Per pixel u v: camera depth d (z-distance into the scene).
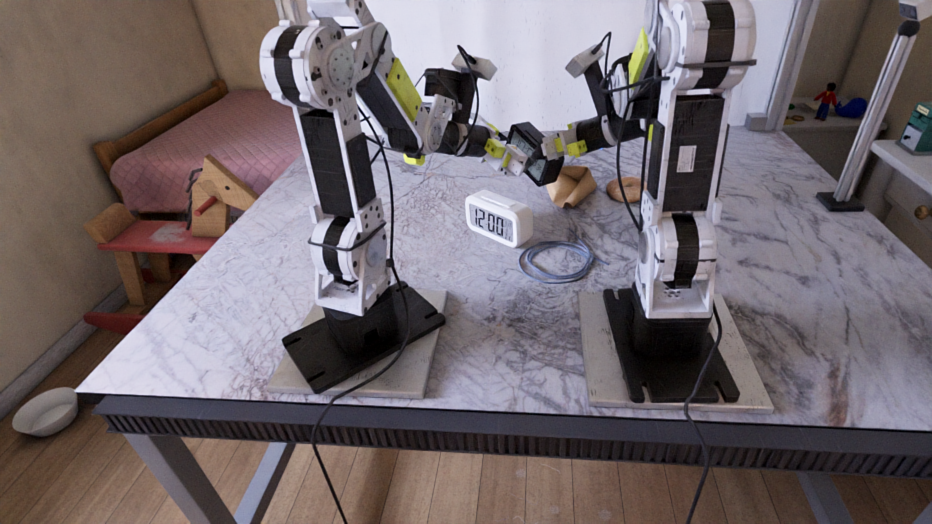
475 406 0.631
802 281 0.785
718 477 1.281
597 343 0.689
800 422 0.580
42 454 1.483
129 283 1.770
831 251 0.843
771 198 1.000
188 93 2.442
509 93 1.339
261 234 1.023
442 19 1.249
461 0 1.222
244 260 0.947
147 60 2.187
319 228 0.638
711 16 0.470
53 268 1.777
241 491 1.341
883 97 0.841
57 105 1.784
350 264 0.623
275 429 0.652
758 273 0.809
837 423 0.576
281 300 0.838
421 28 1.268
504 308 0.782
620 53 1.247
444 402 0.640
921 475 0.561
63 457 1.469
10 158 1.629
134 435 0.768
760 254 0.850
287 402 0.661
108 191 1.999
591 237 0.929
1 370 1.610
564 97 1.328
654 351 0.638
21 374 1.668
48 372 1.755
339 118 0.552
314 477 1.360
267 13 2.452
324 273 0.652
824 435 0.568
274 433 0.653
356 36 0.544
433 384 0.665
